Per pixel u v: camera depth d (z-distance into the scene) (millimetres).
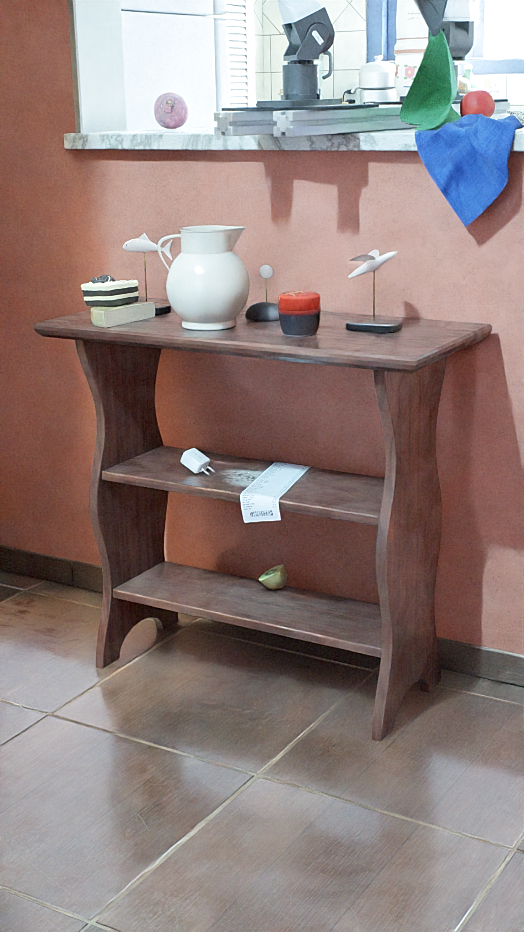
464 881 1755
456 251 2167
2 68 2566
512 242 2112
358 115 2183
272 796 1977
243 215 2365
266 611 2299
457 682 2342
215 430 2527
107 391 2325
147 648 2513
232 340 2054
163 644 2531
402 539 2099
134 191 2478
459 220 2150
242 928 1667
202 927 1670
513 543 2254
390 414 1994
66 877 1783
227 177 2362
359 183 2227
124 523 2425
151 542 2513
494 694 2292
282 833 1878
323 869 1789
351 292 2291
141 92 2954
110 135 2437
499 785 1994
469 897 1720
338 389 2357
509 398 2187
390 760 2076
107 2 2522
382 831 1877
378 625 2229
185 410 2552
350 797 1970
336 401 2366
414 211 2188
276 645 2514
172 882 1767
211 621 2636
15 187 2629
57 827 1906
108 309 2198
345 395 2353
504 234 2116
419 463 2119
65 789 2010
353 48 5557
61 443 2748
